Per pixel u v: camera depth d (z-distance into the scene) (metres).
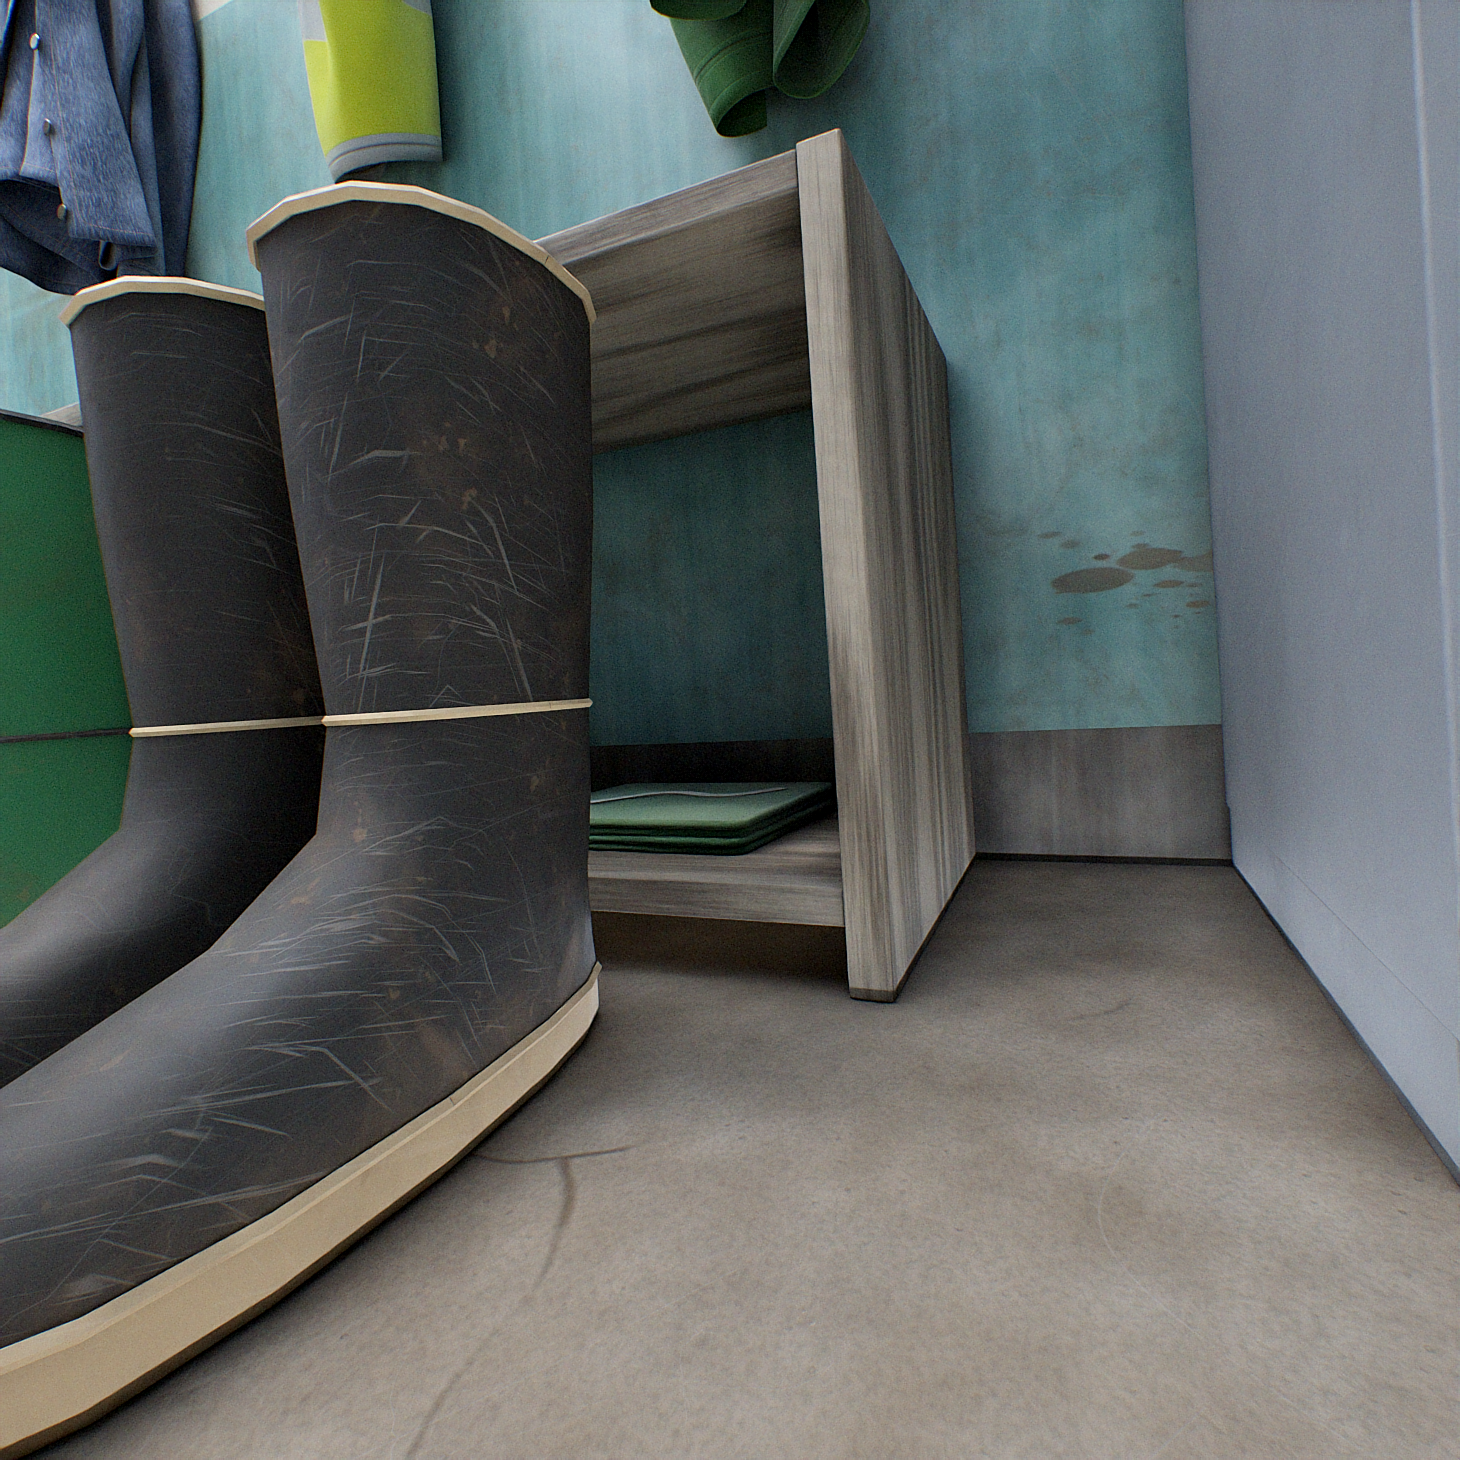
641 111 0.841
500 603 0.331
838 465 0.422
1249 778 0.547
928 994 0.432
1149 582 0.668
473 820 0.322
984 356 0.713
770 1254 0.243
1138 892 0.597
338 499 0.309
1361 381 0.293
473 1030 0.308
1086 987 0.428
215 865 0.358
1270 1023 0.373
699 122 0.814
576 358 0.378
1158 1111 0.306
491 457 0.324
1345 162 0.297
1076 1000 0.412
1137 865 0.676
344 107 0.837
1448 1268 0.220
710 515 0.828
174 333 0.354
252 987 0.254
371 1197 0.261
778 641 0.803
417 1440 0.189
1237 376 0.511
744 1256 0.243
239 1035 0.240
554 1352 0.212
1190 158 0.643
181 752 0.365
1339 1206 0.248
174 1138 0.216
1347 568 0.320
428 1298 0.234
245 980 0.258
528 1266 0.245
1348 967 0.355
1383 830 0.297
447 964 0.298
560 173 0.884
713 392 0.716
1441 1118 0.263
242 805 0.372
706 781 0.843
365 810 0.309
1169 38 0.645
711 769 0.840
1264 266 0.426
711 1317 0.220
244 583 0.371
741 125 0.787
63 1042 0.300
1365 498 0.296
